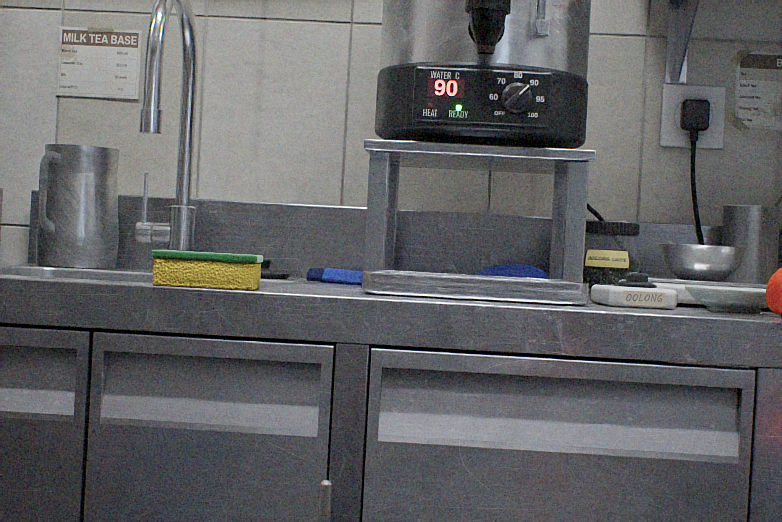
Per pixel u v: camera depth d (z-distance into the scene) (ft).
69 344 3.777
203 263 3.779
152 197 5.684
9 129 5.817
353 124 5.734
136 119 5.786
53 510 3.782
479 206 5.706
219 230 5.669
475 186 5.706
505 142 4.776
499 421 3.738
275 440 3.746
